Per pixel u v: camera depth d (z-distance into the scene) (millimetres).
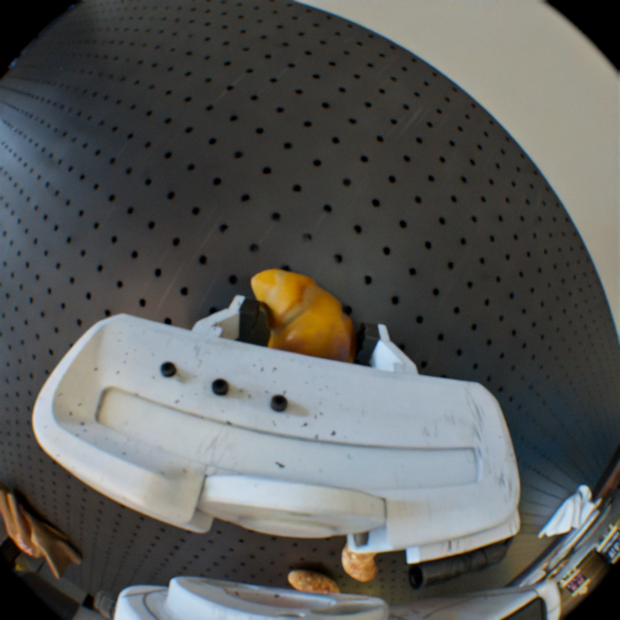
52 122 118
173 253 156
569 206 179
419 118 161
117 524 177
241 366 92
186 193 152
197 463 60
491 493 63
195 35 127
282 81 147
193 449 65
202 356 92
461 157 168
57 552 143
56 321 149
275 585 207
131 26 108
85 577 187
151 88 136
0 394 143
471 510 58
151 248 154
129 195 147
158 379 78
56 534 168
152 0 100
